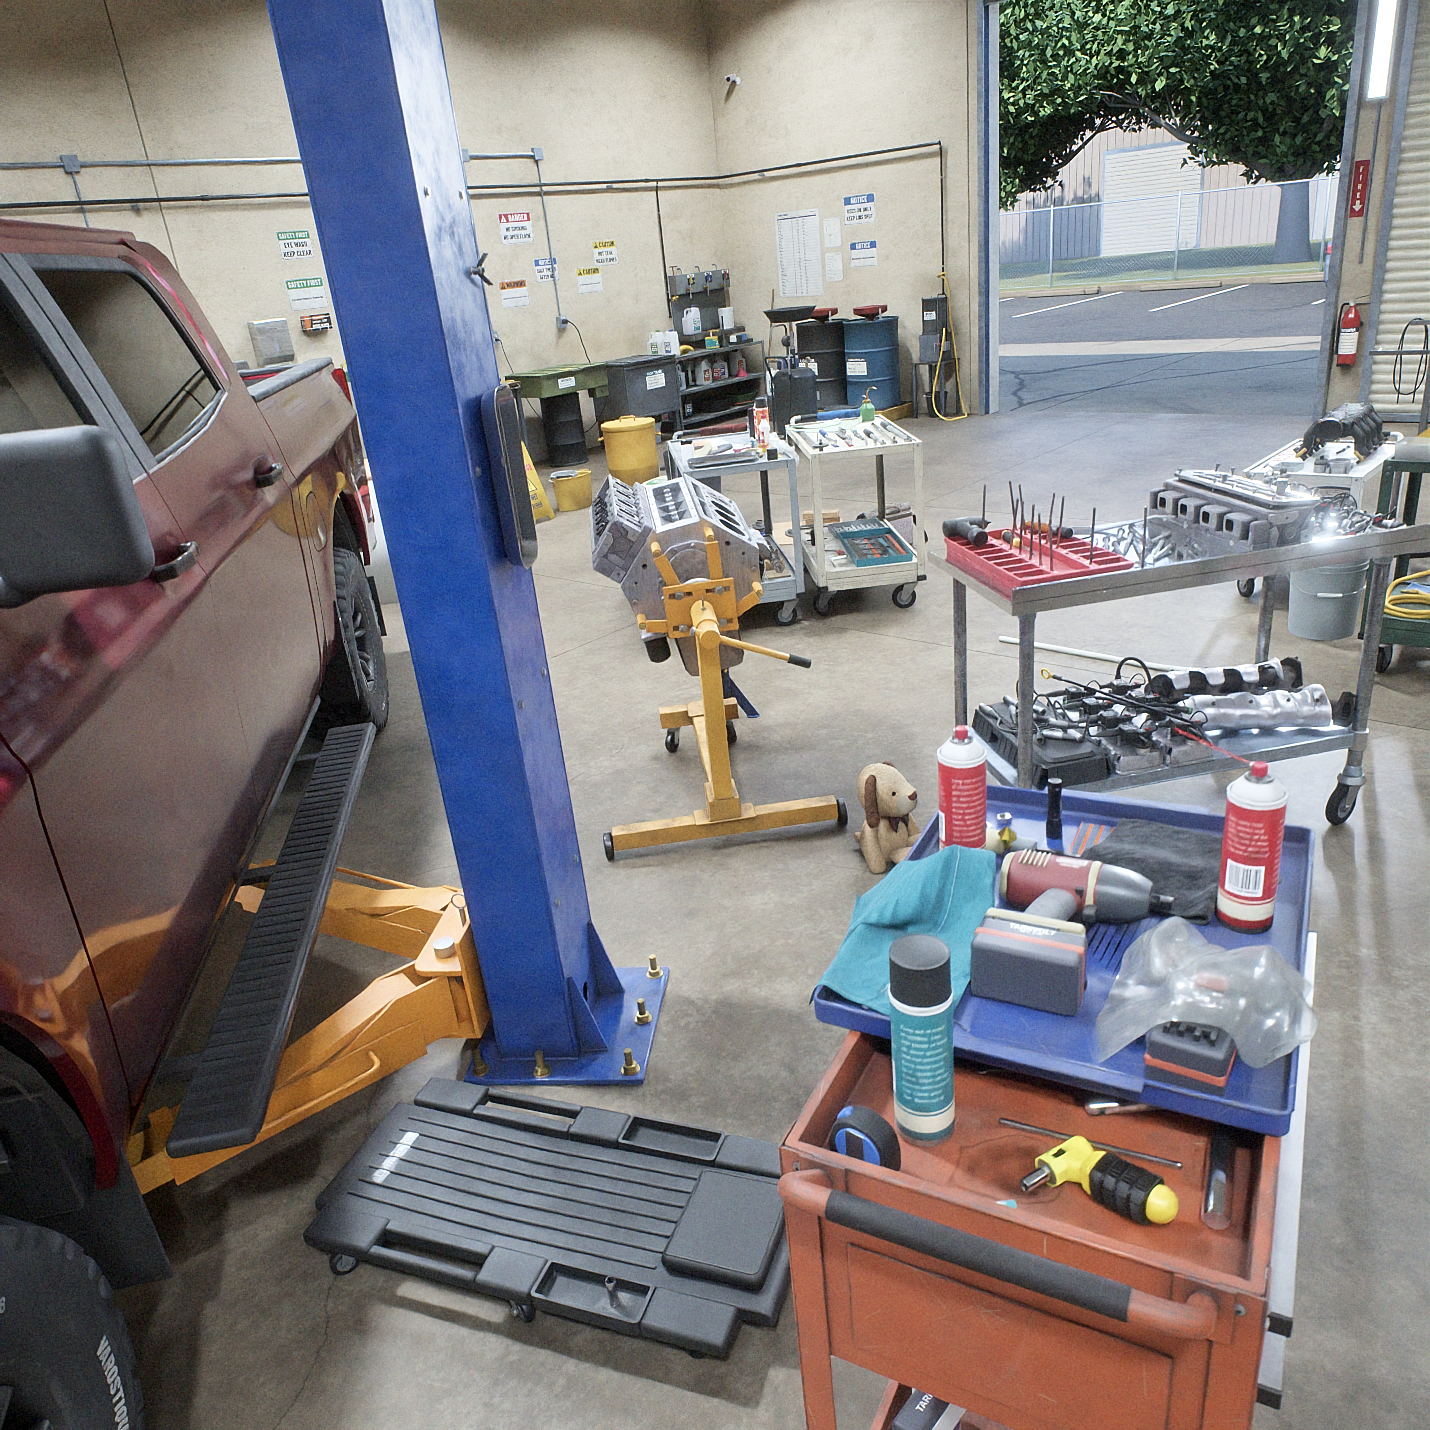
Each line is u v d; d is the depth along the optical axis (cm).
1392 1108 234.4
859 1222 97.9
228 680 272.5
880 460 637.9
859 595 604.0
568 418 1070.7
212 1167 253.3
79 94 775.9
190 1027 303.3
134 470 247.9
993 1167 116.6
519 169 1050.2
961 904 144.7
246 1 844.1
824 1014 130.6
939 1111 118.4
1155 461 839.9
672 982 300.1
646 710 481.9
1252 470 515.3
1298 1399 180.2
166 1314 217.5
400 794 427.9
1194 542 314.7
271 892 281.9
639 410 1121.9
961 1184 115.0
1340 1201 214.3
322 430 448.9
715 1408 188.6
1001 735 339.9
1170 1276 97.4
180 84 821.8
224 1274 225.0
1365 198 849.2
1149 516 334.4
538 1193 224.5
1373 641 317.8
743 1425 185.4
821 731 442.8
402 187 196.3
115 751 199.5
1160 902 139.7
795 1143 114.6
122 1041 188.8
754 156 1201.8
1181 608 533.1
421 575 225.7
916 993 112.3
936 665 496.5
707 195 1235.3
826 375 1170.1
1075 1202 111.5
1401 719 401.2
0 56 738.5
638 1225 214.2
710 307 1271.0
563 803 271.1
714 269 1265.8
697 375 1230.1
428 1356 203.2
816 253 1192.5
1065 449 916.7
